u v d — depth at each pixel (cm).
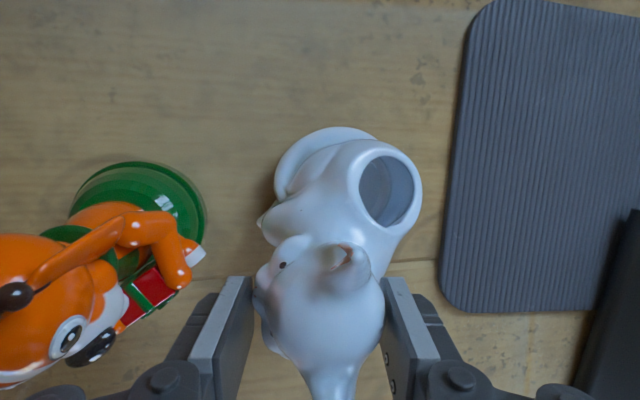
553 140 18.3
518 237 18.8
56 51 13.8
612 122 18.8
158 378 6.3
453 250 18.1
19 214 14.4
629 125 19.1
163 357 16.5
